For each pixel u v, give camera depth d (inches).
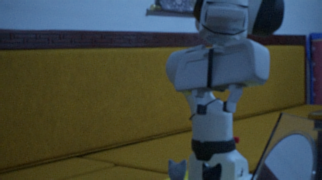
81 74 89.90
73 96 88.64
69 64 87.75
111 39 96.39
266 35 39.83
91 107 91.98
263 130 113.24
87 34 91.75
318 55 166.93
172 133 110.73
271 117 134.60
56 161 86.78
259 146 94.59
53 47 86.02
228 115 52.90
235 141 55.69
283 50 150.50
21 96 80.38
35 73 82.32
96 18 98.18
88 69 91.15
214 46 52.41
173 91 110.35
